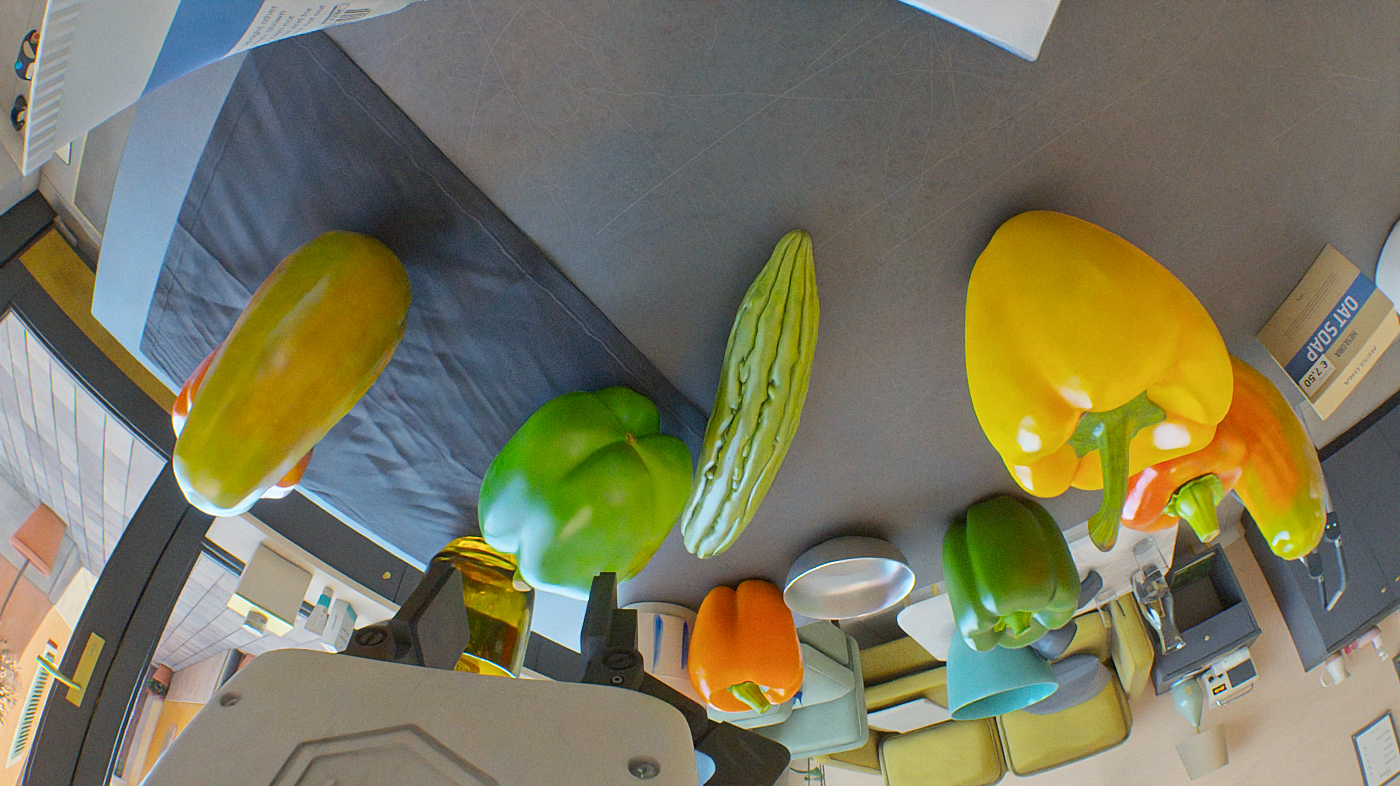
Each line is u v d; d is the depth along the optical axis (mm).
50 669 534
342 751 66
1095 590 1122
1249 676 1374
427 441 278
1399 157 123
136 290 204
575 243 202
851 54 153
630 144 176
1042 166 173
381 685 86
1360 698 966
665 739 84
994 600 258
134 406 1036
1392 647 946
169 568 975
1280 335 200
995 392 148
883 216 192
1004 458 171
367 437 277
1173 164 163
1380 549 1068
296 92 151
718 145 176
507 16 144
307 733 68
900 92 160
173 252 191
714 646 324
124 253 187
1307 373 179
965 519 319
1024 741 1797
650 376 245
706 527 265
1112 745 1595
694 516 267
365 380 152
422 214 190
